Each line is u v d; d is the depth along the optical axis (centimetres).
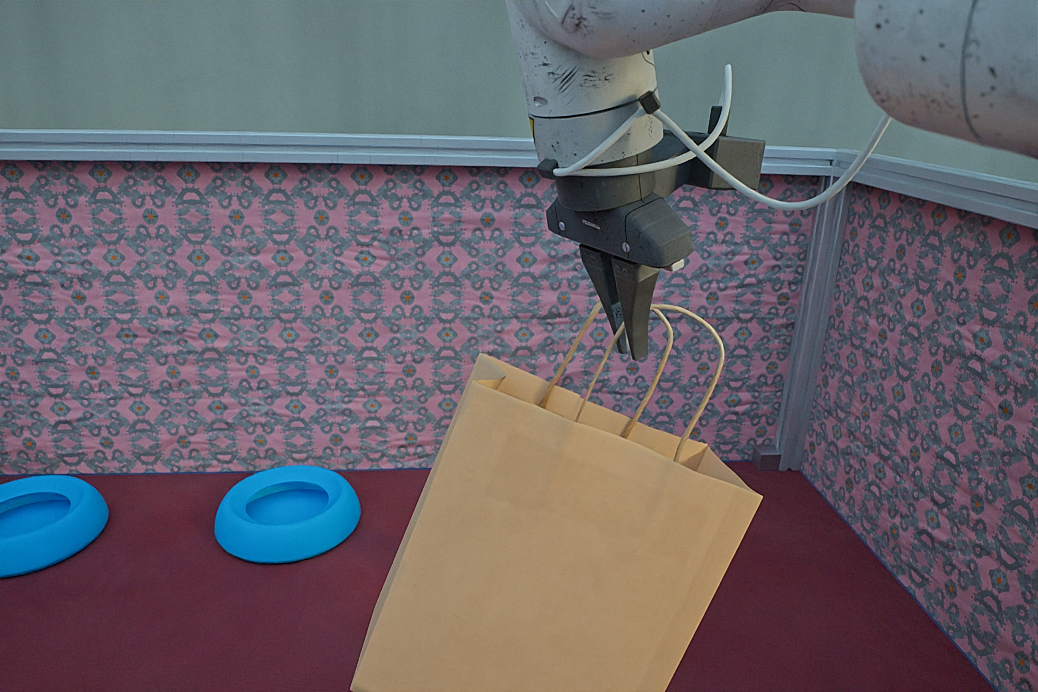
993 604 82.5
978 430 85.3
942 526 91.7
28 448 117.0
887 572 102.7
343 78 111.8
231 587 95.0
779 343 125.0
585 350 121.5
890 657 86.8
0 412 114.3
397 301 115.0
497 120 116.3
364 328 116.0
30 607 89.4
